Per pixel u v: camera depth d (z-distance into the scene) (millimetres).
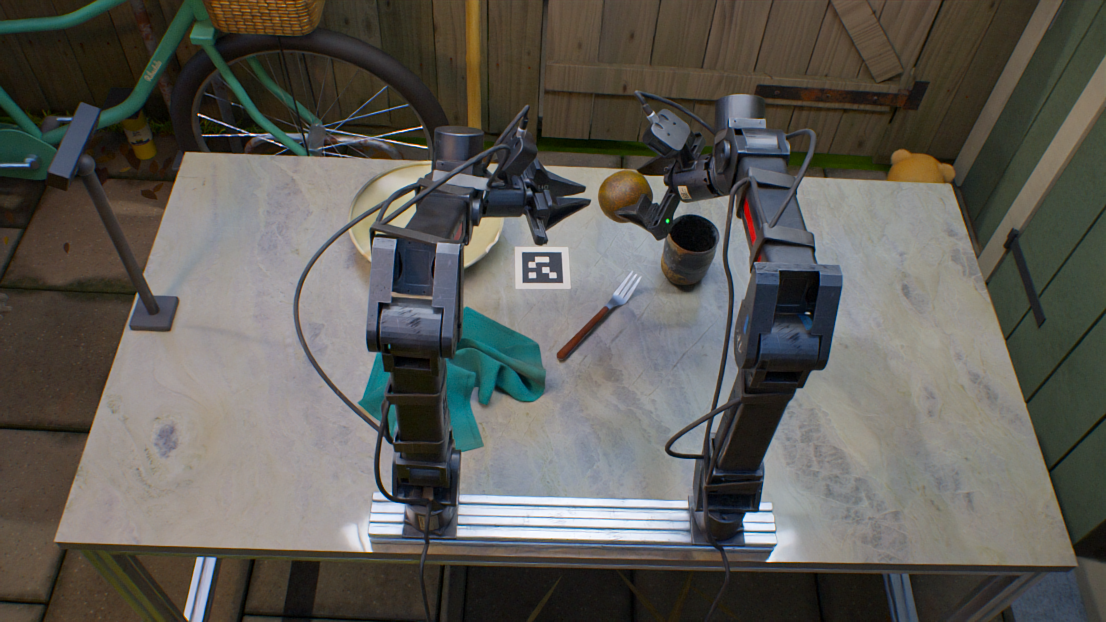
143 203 2529
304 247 1517
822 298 904
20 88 2587
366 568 1962
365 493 1268
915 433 1371
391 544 1227
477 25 1721
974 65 2457
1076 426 2030
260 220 1546
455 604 1927
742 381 991
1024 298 2279
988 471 1340
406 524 1206
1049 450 2133
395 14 2376
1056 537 1283
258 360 1384
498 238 1551
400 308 917
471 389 1345
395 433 1069
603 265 1529
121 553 1256
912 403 1402
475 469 1298
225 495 1254
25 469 2048
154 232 2471
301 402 1346
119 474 1263
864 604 1973
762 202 980
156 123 2707
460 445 1318
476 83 1826
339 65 2508
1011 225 2354
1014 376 1442
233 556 1261
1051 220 2172
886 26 2367
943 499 1309
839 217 1623
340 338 1416
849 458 1341
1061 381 2099
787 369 942
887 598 1792
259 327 1419
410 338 913
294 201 1575
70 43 2470
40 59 2507
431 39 2436
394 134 2726
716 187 1159
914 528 1281
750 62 2470
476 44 1753
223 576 1934
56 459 2067
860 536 1270
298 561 1962
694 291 1507
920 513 1295
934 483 1324
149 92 2096
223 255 1498
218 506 1244
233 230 1530
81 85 2578
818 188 1662
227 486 1262
